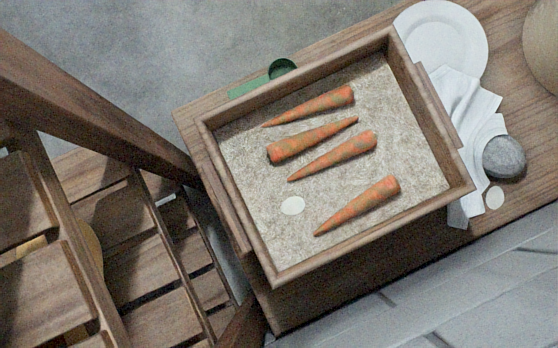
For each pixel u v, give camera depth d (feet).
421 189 3.225
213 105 3.646
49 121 1.722
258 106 3.225
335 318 3.283
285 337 3.437
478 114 3.626
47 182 1.648
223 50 5.018
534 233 2.987
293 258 3.191
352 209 3.132
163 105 4.976
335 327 3.048
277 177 3.229
